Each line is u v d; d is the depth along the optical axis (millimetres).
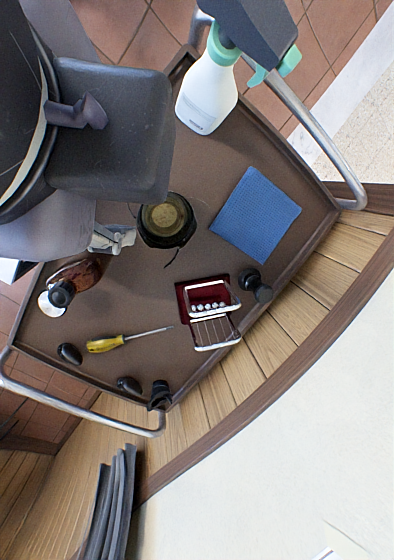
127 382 530
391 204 429
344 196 576
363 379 323
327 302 476
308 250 525
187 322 519
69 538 766
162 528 450
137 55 888
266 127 401
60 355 481
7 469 1464
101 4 805
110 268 460
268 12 135
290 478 317
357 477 256
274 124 1156
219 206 461
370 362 329
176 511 446
